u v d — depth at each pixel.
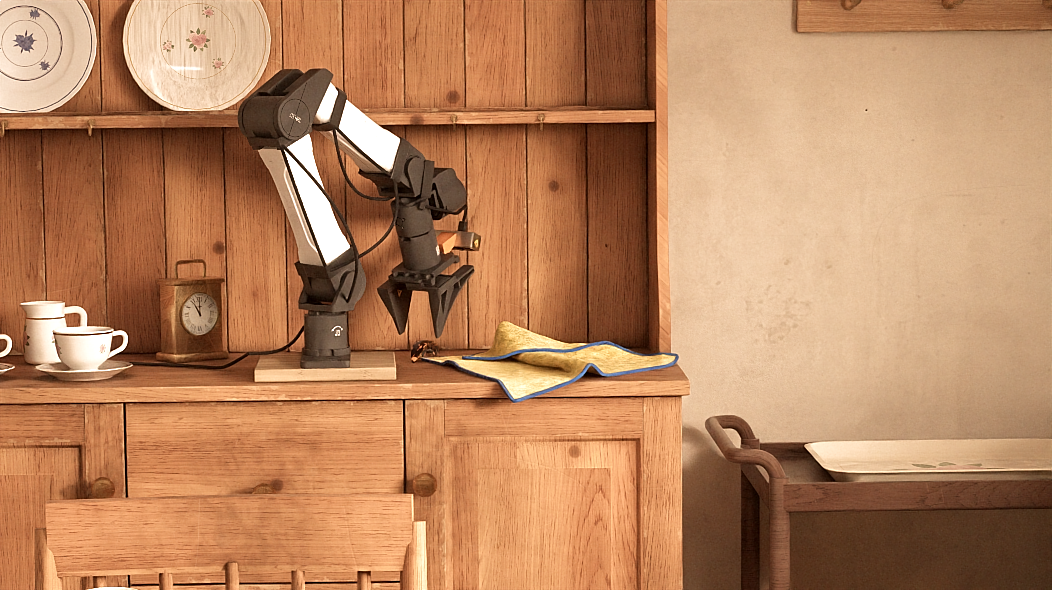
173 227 3.689
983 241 3.748
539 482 3.318
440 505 3.317
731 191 3.734
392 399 3.305
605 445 3.321
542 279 3.705
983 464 3.570
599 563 3.329
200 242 3.691
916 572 3.792
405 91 3.676
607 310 3.711
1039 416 3.774
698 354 3.756
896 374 3.764
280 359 3.443
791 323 3.754
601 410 3.309
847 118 3.727
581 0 3.668
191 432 3.302
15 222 3.684
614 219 3.699
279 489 3.311
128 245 3.690
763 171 3.732
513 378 3.298
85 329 3.436
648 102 3.656
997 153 3.736
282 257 3.695
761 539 3.783
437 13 3.666
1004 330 3.761
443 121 3.502
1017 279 3.754
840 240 3.744
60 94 3.639
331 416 3.304
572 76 3.678
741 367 3.759
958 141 3.733
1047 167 3.739
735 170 3.731
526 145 3.688
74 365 3.373
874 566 3.790
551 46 3.674
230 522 2.386
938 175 3.737
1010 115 3.731
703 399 3.762
